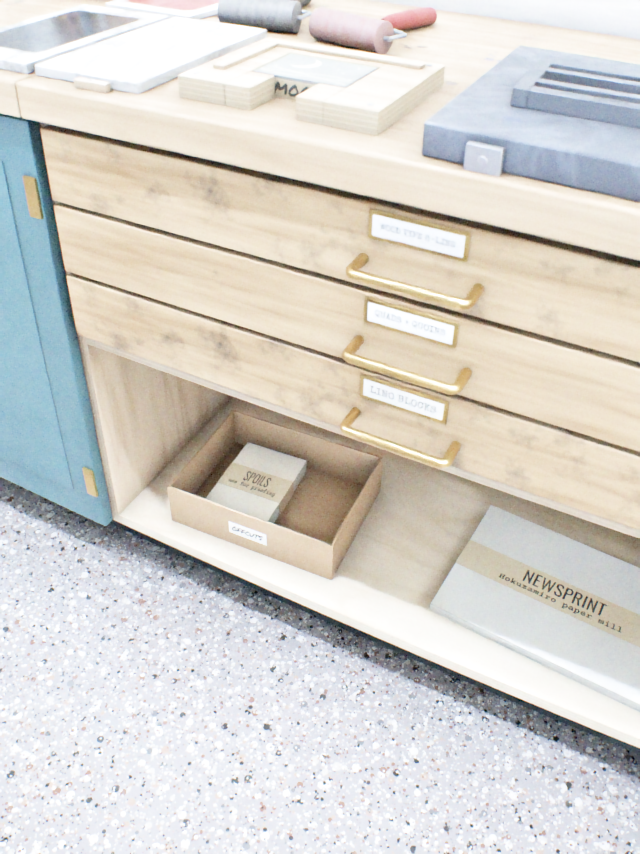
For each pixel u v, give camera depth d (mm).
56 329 985
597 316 647
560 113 661
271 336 836
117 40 891
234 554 1121
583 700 946
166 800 935
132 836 898
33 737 993
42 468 1169
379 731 1018
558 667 970
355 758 987
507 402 730
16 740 988
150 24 969
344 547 1110
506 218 627
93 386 1043
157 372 1170
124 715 1024
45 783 944
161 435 1227
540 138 611
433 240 679
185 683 1067
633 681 952
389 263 714
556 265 641
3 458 1213
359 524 1160
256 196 744
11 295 991
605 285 630
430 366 750
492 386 729
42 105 794
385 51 909
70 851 880
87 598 1176
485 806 940
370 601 1062
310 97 702
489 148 613
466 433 771
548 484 756
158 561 1239
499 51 940
